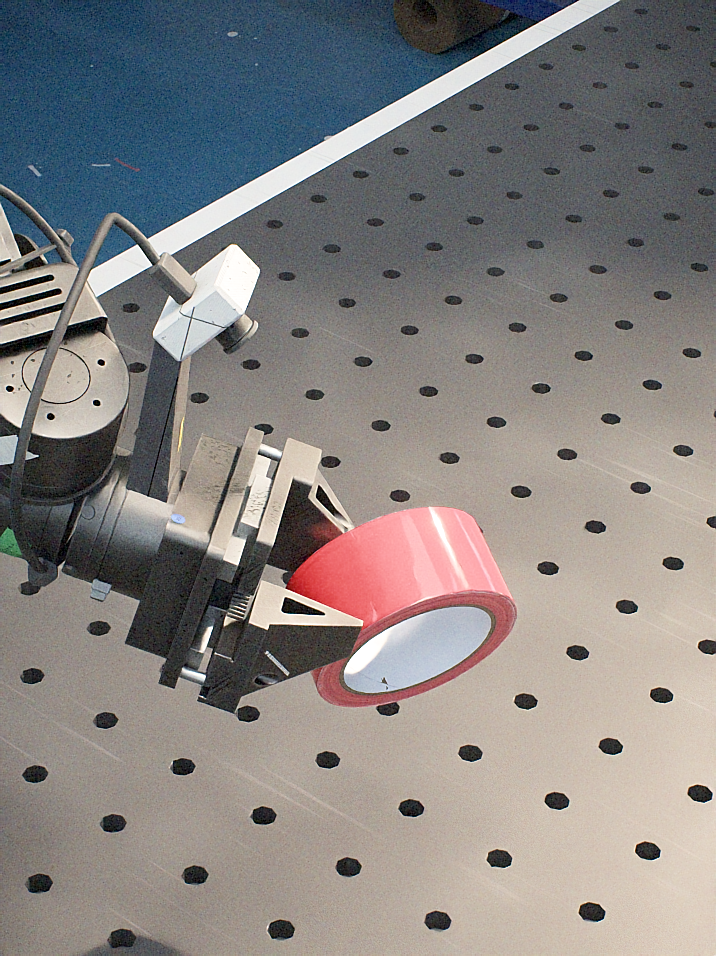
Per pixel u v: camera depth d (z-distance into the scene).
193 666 0.828
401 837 0.985
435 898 0.955
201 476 0.840
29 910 0.939
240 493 0.832
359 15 3.690
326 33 3.623
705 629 1.118
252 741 1.034
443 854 0.977
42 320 0.783
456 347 1.338
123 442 1.238
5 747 1.024
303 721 1.048
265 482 0.851
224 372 1.303
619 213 1.491
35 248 0.879
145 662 1.079
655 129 1.603
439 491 1.210
